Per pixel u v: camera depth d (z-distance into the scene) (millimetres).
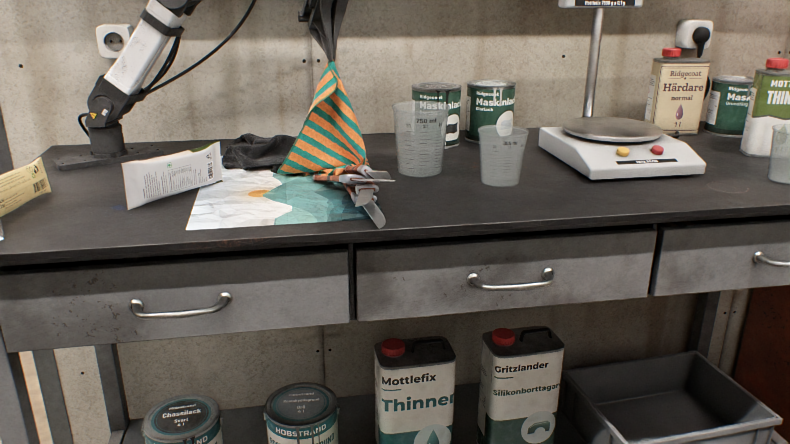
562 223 1009
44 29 1336
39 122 1398
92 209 1035
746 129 1368
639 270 1110
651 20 1565
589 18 1536
